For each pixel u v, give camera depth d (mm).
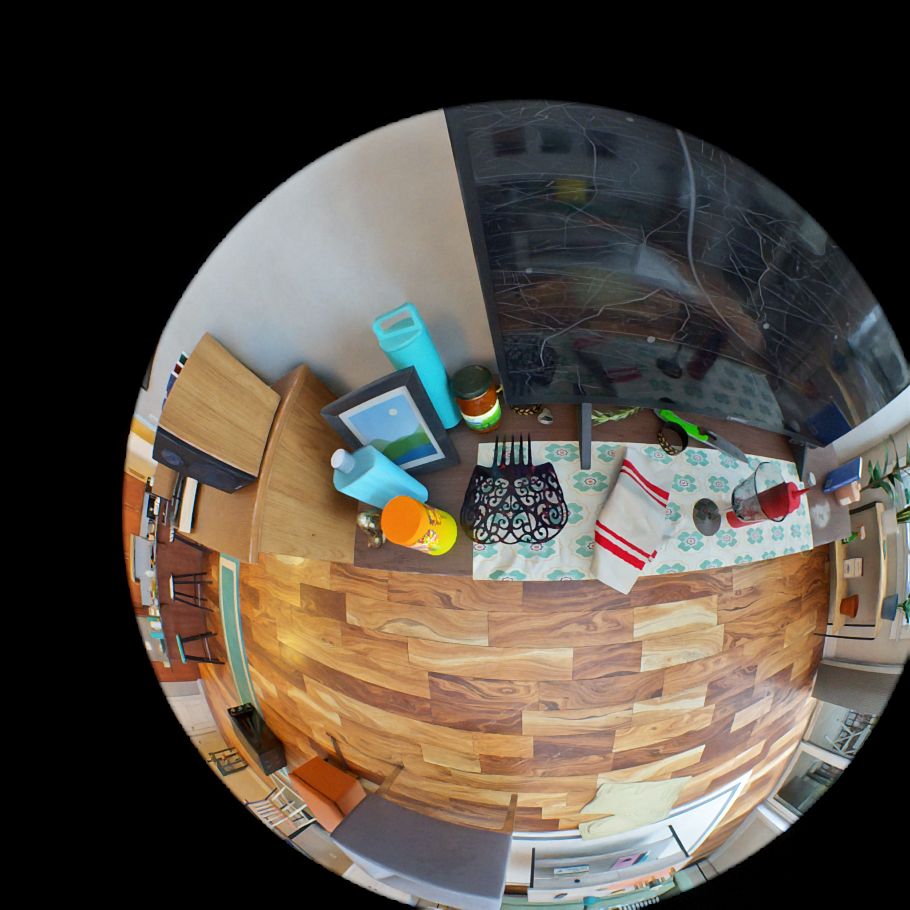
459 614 942
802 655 722
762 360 210
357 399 268
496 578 404
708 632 859
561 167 53
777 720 625
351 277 238
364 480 283
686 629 873
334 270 205
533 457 447
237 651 861
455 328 430
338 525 538
